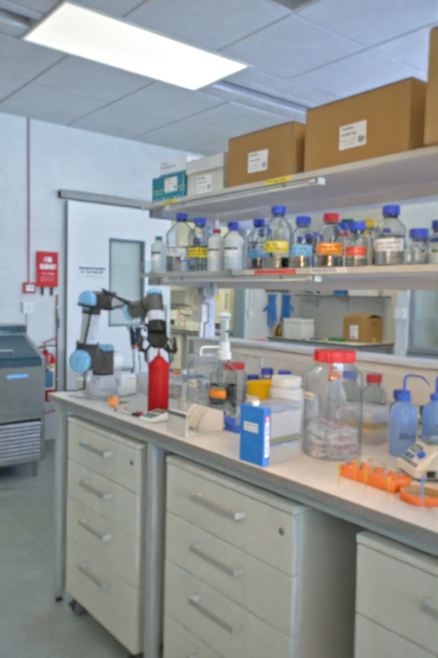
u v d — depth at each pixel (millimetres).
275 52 3351
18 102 4350
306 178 1964
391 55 3367
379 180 1975
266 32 3103
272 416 1531
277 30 3078
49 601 2579
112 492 2172
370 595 1281
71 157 4967
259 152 2140
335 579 1566
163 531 2109
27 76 3823
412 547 1241
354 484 1389
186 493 1808
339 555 1571
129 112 4509
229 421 1915
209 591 1726
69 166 4960
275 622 1513
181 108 4385
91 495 2304
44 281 4838
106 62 3558
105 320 5175
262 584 1548
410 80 1659
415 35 3111
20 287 4758
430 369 1957
